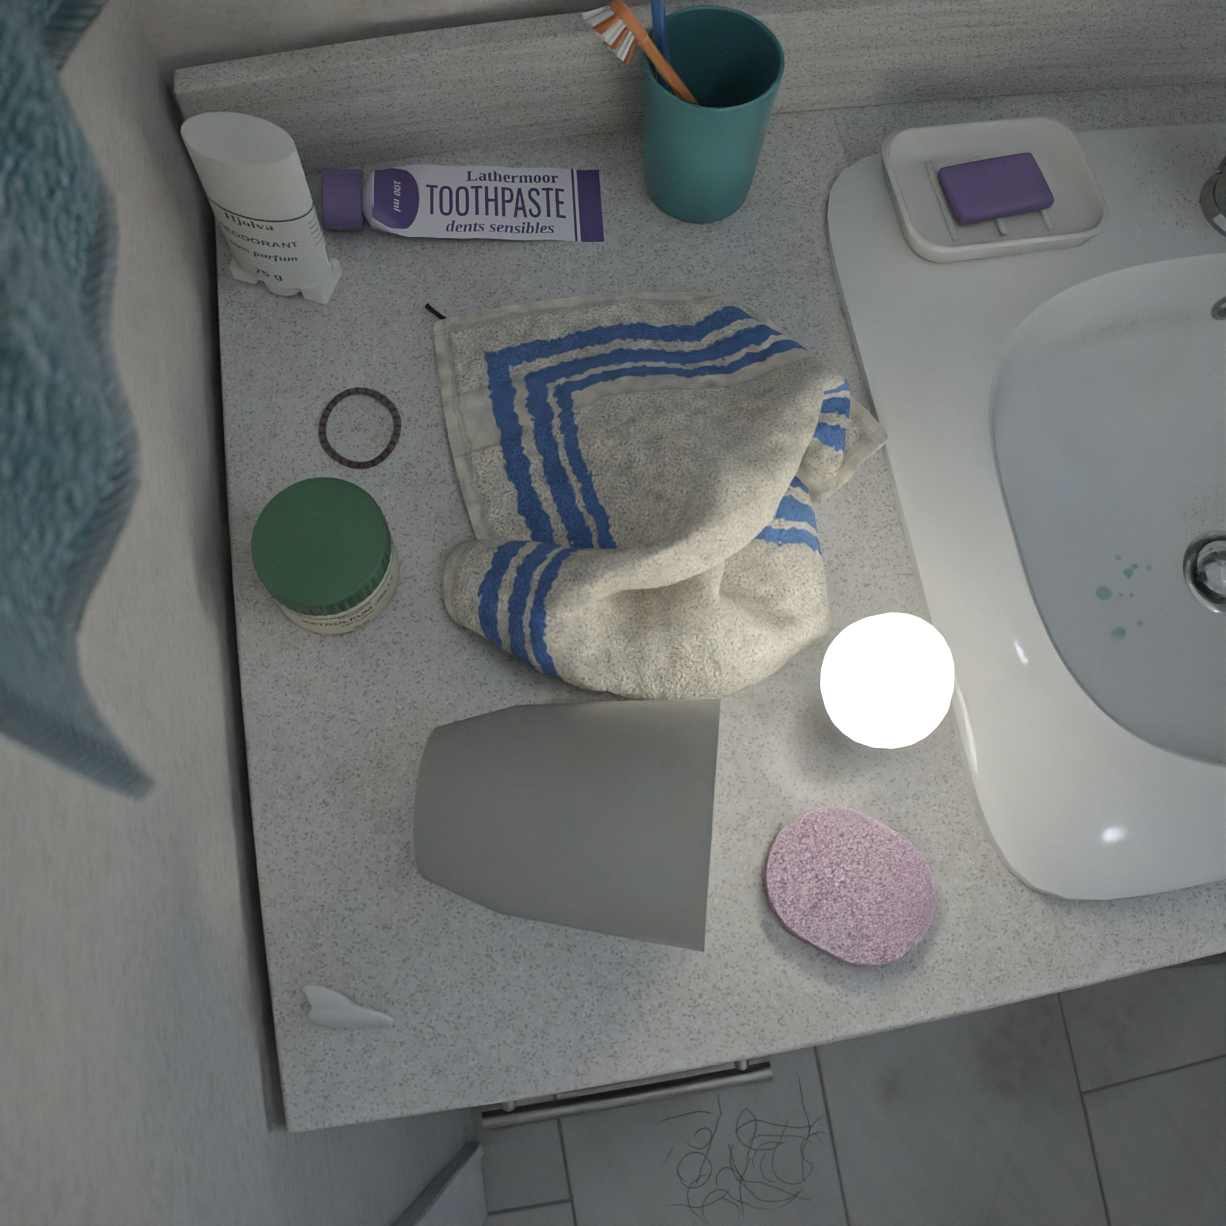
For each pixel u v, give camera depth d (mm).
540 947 567
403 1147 908
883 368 656
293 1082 544
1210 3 673
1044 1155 1332
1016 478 764
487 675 608
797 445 592
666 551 558
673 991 562
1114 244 688
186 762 522
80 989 361
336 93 643
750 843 585
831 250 687
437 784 509
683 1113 1341
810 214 701
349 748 595
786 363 623
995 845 583
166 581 534
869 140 720
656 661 570
